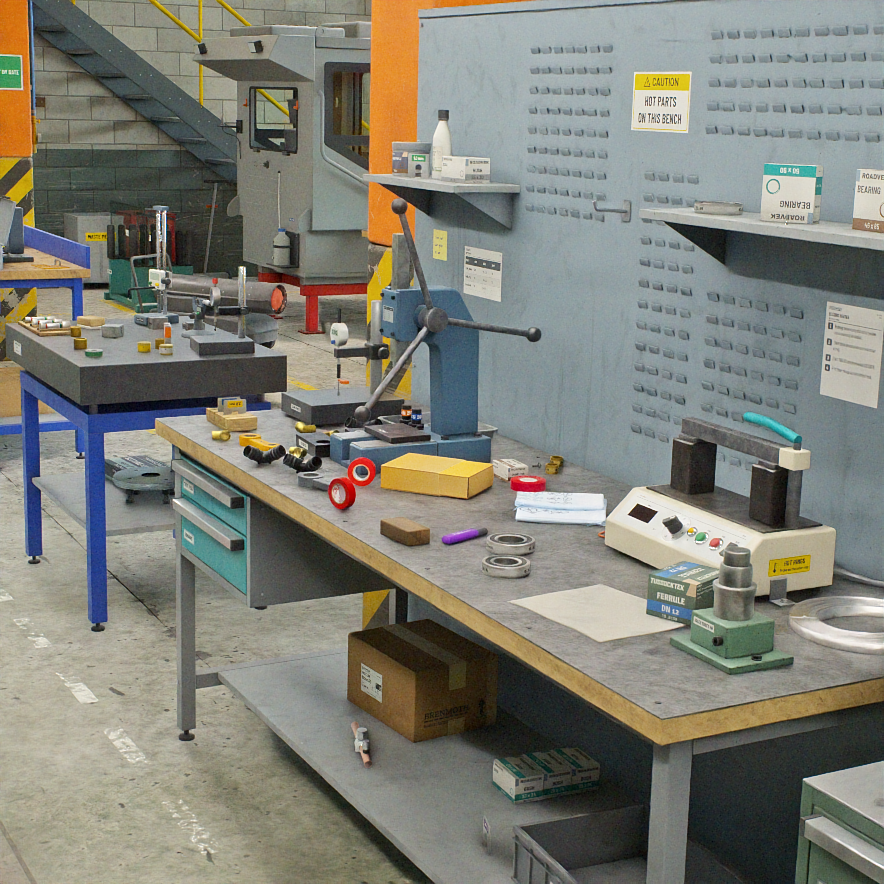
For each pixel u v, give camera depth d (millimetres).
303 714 3937
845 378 2858
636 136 3366
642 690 2272
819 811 2111
